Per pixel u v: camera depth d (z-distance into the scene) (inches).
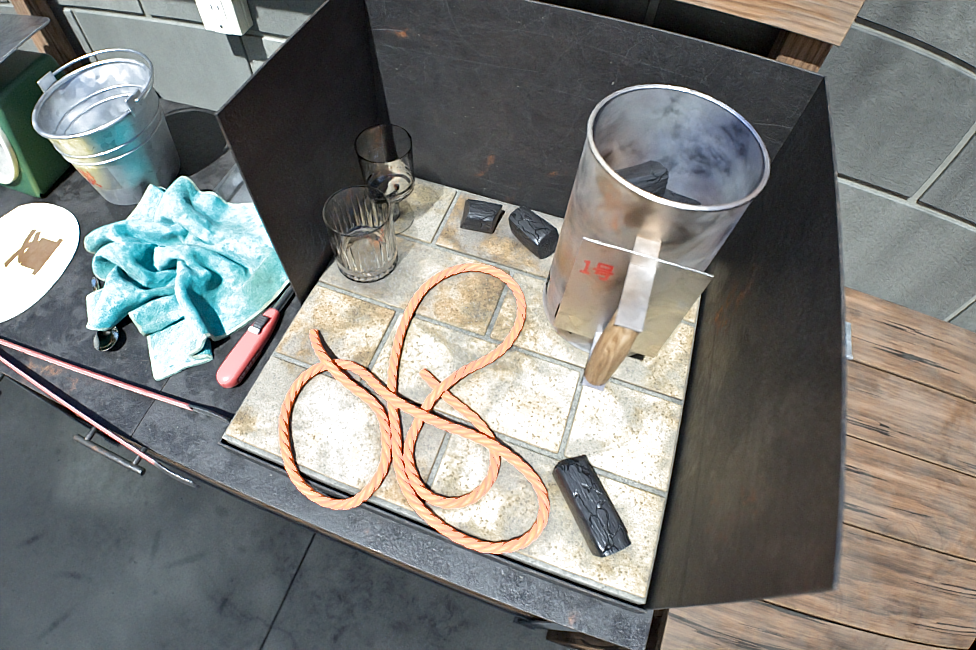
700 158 21.05
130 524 52.11
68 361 27.02
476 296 27.07
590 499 20.52
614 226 18.32
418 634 47.46
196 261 27.89
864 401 25.85
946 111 19.81
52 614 47.11
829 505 10.86
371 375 24.25
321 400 24.13
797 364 14.67
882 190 24.51
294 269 25.36
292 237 24.24
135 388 25.39
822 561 10.36
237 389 26.29
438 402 24.09
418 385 24.52
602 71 22.02
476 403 24.06
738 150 19.17
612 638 20.61
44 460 55.32
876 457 24.29
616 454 22.85
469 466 22.58
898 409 25.57
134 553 50.63
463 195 30.70
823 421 12.30
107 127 27.06
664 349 25.51
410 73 25.72
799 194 18.20
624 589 20.05
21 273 29.97
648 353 21.36
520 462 22.02
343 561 50.77
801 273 16.23
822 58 18.70
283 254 23.95
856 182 24.81
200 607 48.25
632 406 23.99
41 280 29.70
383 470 22.05
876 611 20.61
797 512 12.07
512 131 26.45
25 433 56.89
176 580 49.46
